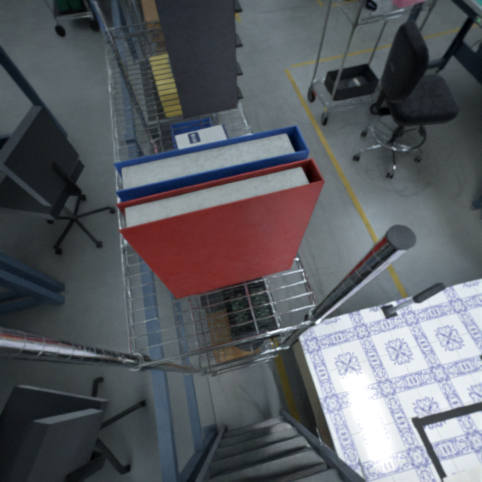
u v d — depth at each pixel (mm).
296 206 370
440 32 3341
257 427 1472
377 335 1261
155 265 418
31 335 267
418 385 1171
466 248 2176
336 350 1241
